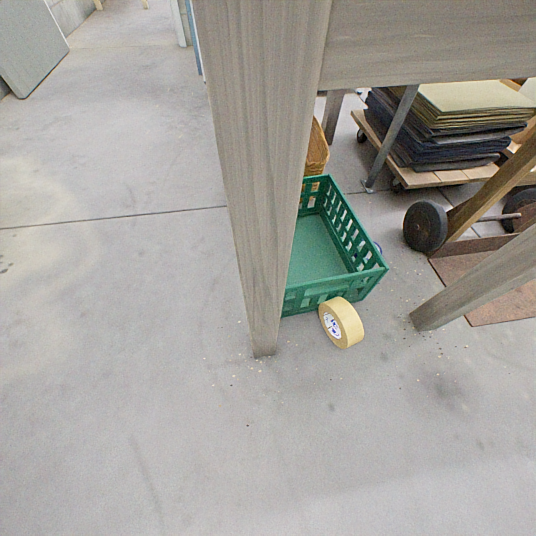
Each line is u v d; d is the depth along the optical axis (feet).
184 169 3.651
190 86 5.377
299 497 1.612
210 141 4.097
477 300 1.644
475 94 2.537
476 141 2.651
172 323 2.289
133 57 6.425
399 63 0.409
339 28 0.359
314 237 2.847
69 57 6.408
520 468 1.700
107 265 2.660
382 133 3.328
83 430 1.816
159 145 4.022
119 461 1.714
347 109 4.776
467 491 1.632
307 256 2.690
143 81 5.525
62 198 3.275
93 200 3.255
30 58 5.216
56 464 1.704
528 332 2.251
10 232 2.927
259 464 1.708
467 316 2.311
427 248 2.521
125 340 2.197
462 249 2.616
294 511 1.575
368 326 2.279
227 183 0.538
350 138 4.166
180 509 1.578
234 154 0.482
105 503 1.593
